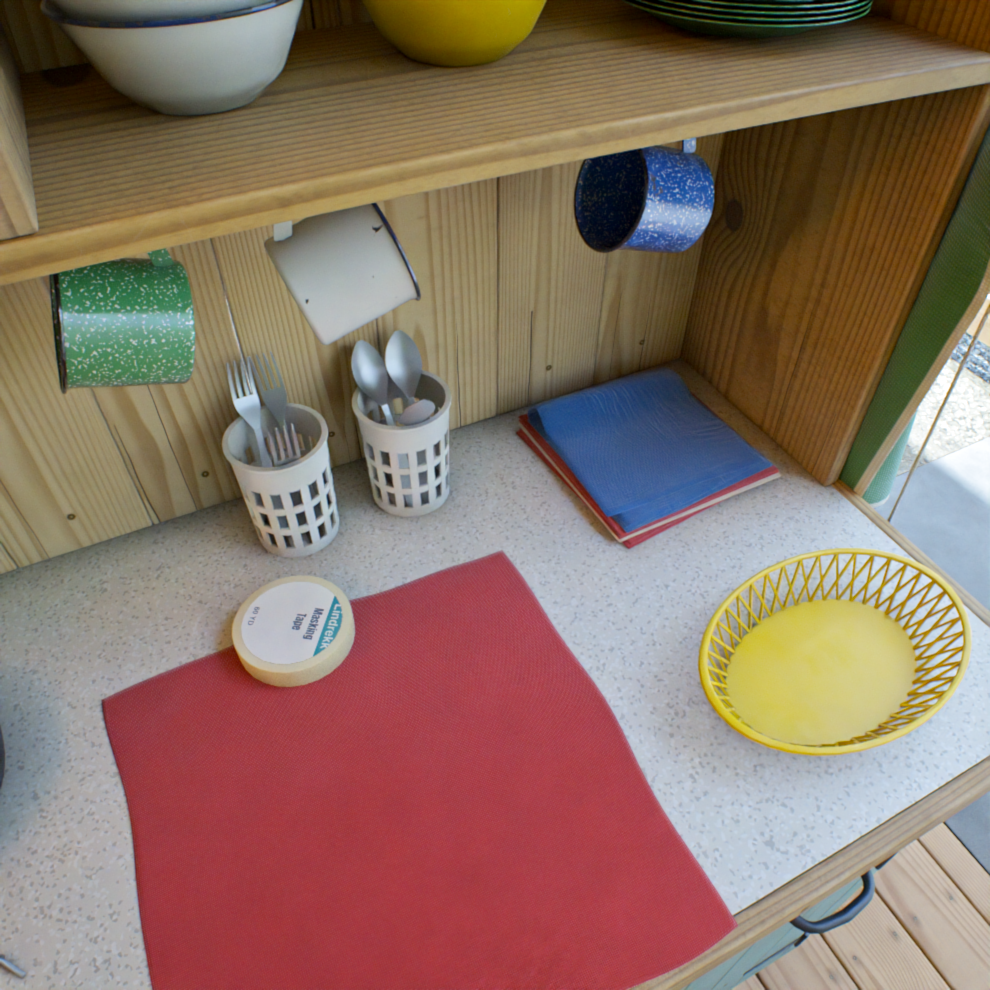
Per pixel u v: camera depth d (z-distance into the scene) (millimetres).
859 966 1320
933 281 680
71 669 704
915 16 597
